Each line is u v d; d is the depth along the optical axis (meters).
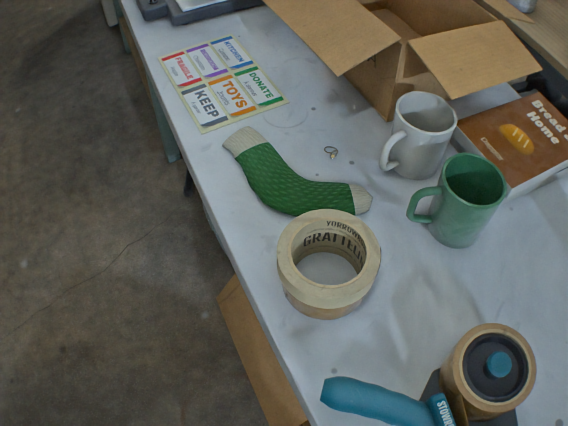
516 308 0.520
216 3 0.829
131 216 1.497
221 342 1.265
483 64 0.570
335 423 0.452
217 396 1.179
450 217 0.525
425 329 0.510
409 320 0.516
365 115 0.698
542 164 0.592
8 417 1.104
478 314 0.518
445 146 0.583
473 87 0.551
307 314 0.516
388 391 0.433
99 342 1.254
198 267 1.395
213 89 0.728
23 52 2.067
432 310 0.522
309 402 0.465
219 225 0.588
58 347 1.238
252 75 0.747
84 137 1.702
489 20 0.645
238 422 1.140
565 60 0.683
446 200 0.515
